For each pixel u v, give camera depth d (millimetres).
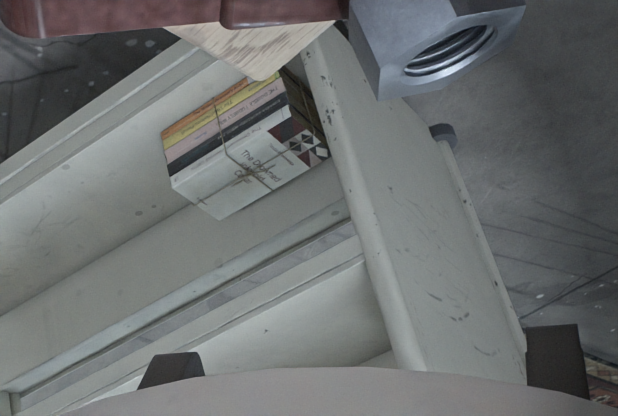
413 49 208
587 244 2202
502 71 1696
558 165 1943
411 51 209
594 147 1913
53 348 1575
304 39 397
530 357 85
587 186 2017
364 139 1188
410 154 1341
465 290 1257
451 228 1343
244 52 398
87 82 1568
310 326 1147
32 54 1504
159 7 225
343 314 1135
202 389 65
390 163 1236
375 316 1150
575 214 2095
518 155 1896
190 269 1457
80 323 1557
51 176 1400
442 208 1352
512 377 1253
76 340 1550
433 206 1317
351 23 222
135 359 1177
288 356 1199
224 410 61
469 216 1447
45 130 1643
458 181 1478
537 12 1595
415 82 226
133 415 64
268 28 389
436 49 228
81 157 1376
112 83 1578
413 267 1117
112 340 1797
